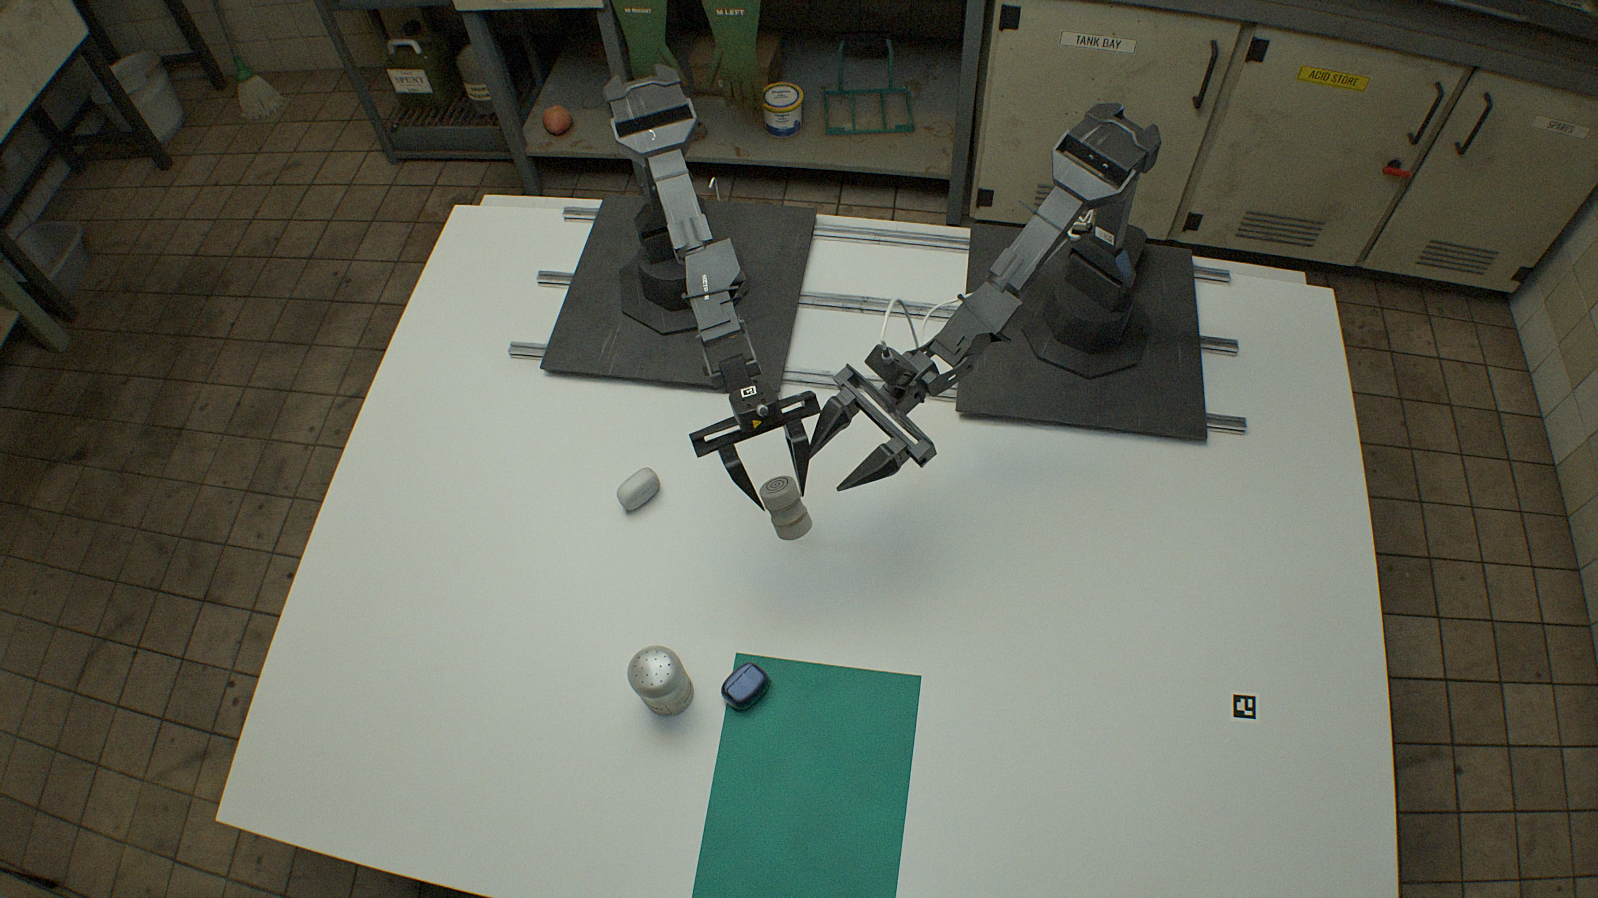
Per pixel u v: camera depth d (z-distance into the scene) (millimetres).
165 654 2002
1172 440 1412
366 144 2861
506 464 1402
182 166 2866
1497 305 2495
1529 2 1658
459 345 1514
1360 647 1242
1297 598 1282
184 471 2253
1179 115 2074
